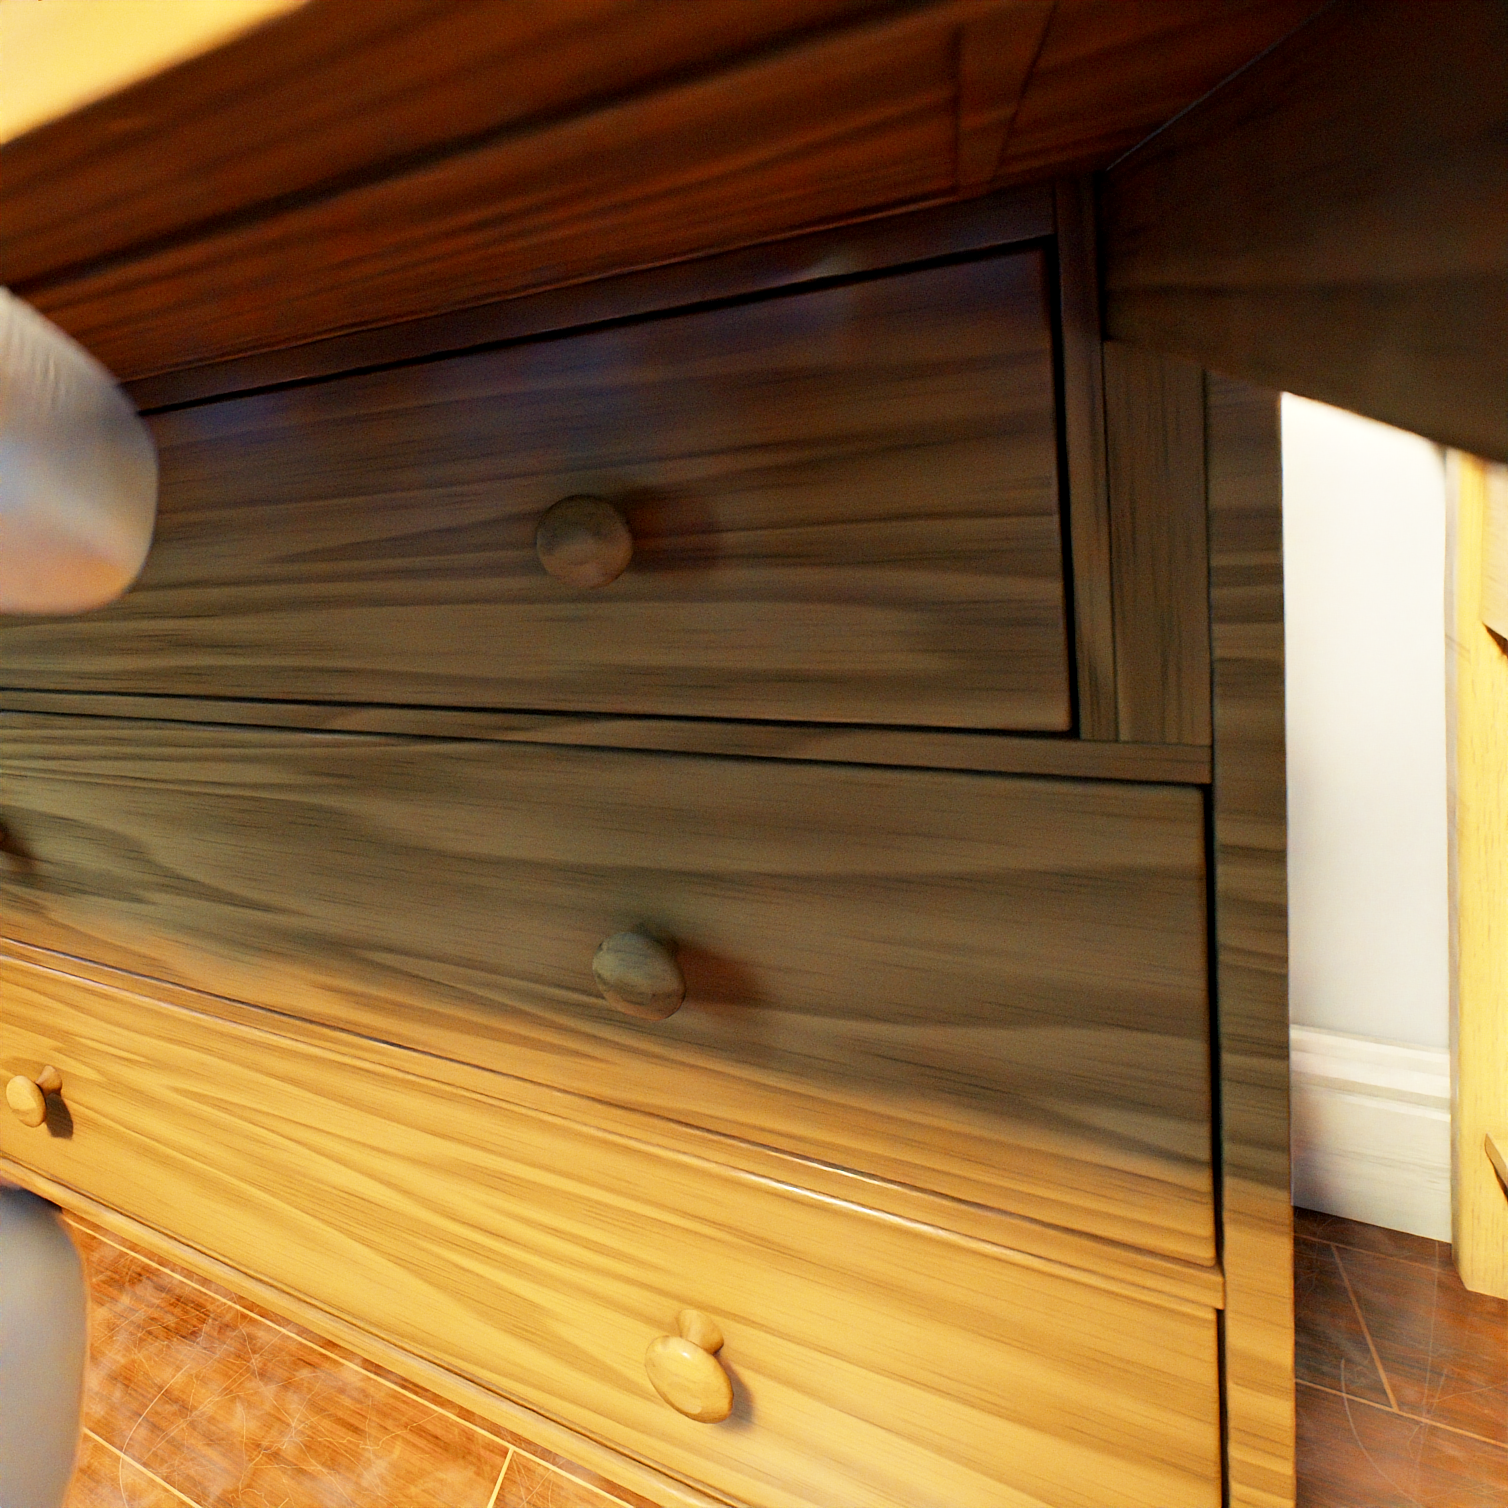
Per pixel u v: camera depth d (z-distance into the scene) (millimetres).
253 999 620
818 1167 435
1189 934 340
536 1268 540
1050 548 338
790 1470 478
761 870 420
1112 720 339
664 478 406
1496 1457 546
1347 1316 629
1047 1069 375
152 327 266
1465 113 89
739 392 382
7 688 701
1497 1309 617
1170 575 321
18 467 67
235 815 592
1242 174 159
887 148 178
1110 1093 365
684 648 417
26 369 70
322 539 510
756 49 93
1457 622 574
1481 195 87
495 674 471
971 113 138
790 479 379
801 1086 431
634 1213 495
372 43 75
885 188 247
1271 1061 335
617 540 390
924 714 371
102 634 623
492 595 462
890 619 370
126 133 86
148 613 595
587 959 478
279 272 199
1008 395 335
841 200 258
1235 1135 346
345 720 529
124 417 78
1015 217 323
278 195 124
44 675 665
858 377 358
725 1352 484
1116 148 251
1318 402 131
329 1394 696
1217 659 320
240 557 544
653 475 408
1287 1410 356
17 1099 741
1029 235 322
